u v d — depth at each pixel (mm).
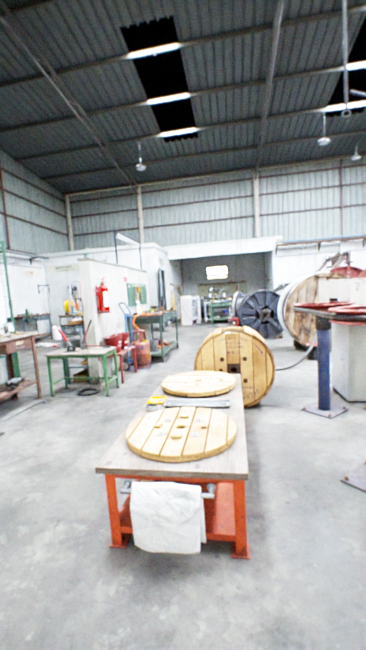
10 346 3335
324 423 2598
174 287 12896
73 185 11981
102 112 7794
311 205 11300
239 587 1201
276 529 1484
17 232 9928
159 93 7367
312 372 4166
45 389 4195
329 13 5506
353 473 1859
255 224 11543
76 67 6420
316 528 1472
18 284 9491
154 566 1323
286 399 3222
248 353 2964
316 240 11438
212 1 5257
